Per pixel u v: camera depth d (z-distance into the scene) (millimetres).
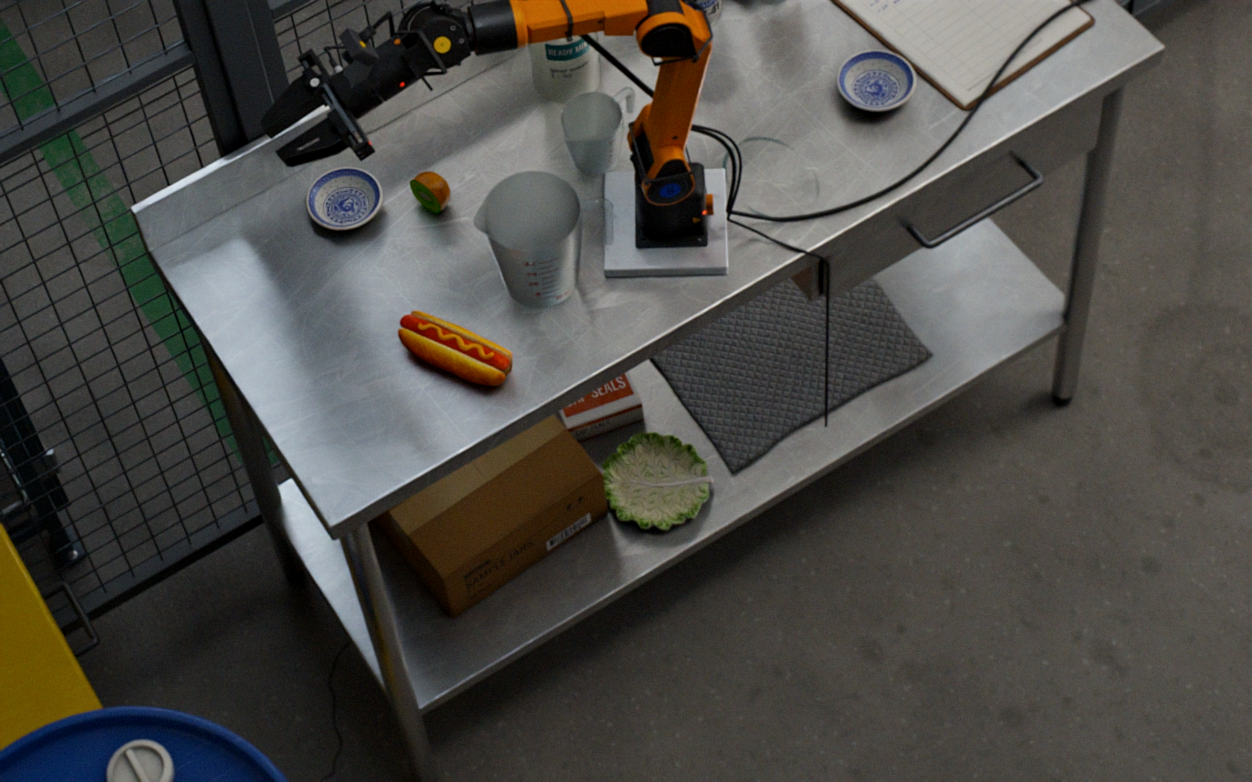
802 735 3640
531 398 3020
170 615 3920
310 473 3002
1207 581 3690
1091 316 3996
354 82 2763
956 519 3814
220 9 3020
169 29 4680
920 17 3281
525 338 3074
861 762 3601
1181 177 4132
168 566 3839
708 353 3775
